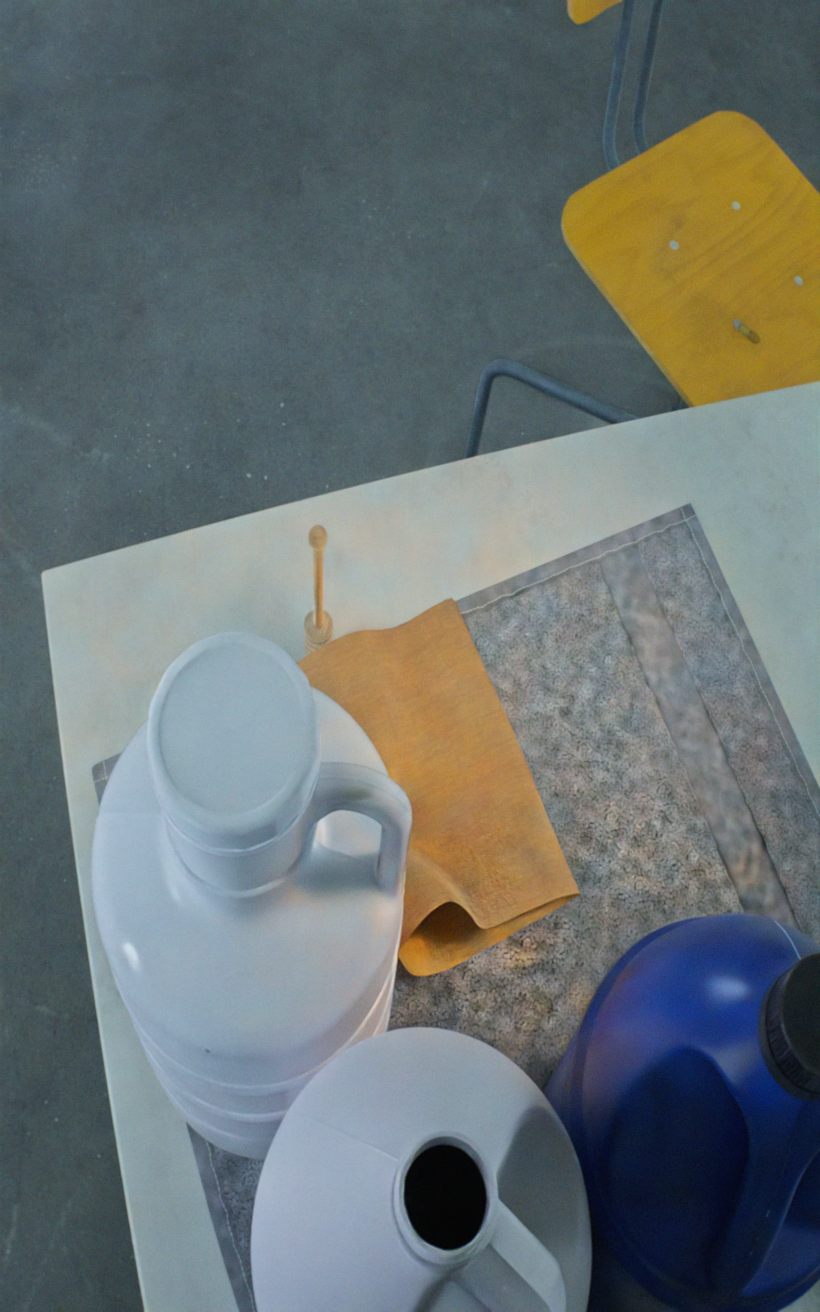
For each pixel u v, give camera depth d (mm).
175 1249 669
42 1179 1531
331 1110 467
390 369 2068
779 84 2479
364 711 780
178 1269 665
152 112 2260
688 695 828
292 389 2034
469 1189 689
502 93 2365
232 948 507
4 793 1722
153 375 2020
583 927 760
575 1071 547
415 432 2024
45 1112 1564
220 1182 682
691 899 774
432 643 820
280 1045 511
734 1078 457
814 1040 429
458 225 2211
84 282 2085
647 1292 517
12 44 2314
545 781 794
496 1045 728
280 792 446
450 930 751
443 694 805
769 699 834
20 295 2063
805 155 2398
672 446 911
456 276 2163
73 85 2276
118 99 2268
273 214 2181
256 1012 505
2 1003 1611
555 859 765
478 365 2090
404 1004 732
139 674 799
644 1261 511
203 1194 683
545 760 800
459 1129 424
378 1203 413
